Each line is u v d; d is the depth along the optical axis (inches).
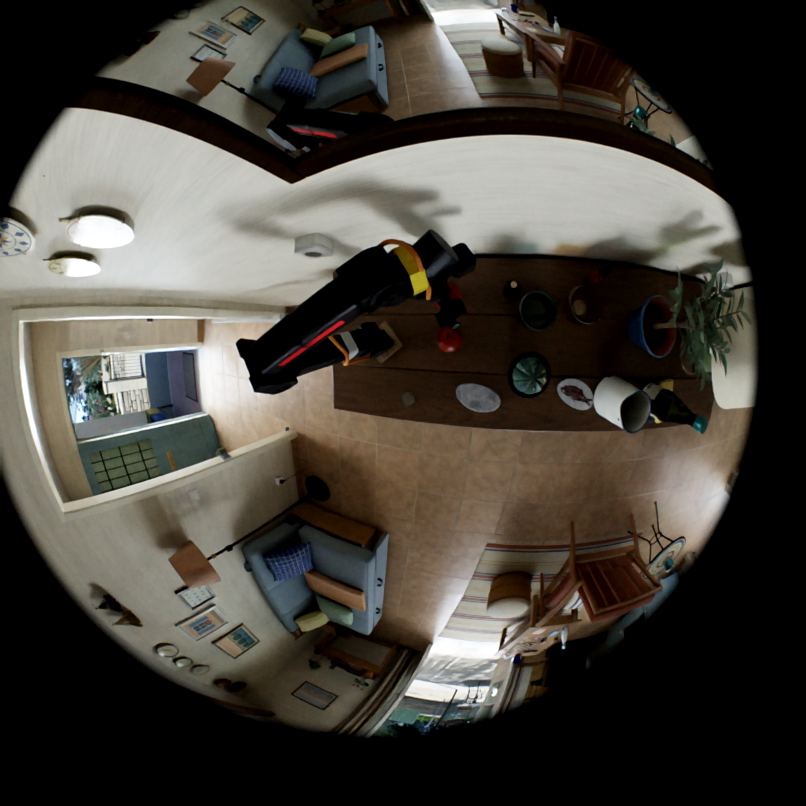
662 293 12.65
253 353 14.00
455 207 14.36
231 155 7.93
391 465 66.92
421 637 63.67
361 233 20.10
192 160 7.28
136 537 26.12
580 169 6.70
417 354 27.30
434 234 12.61
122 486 56.47
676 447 24.36
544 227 14.52
